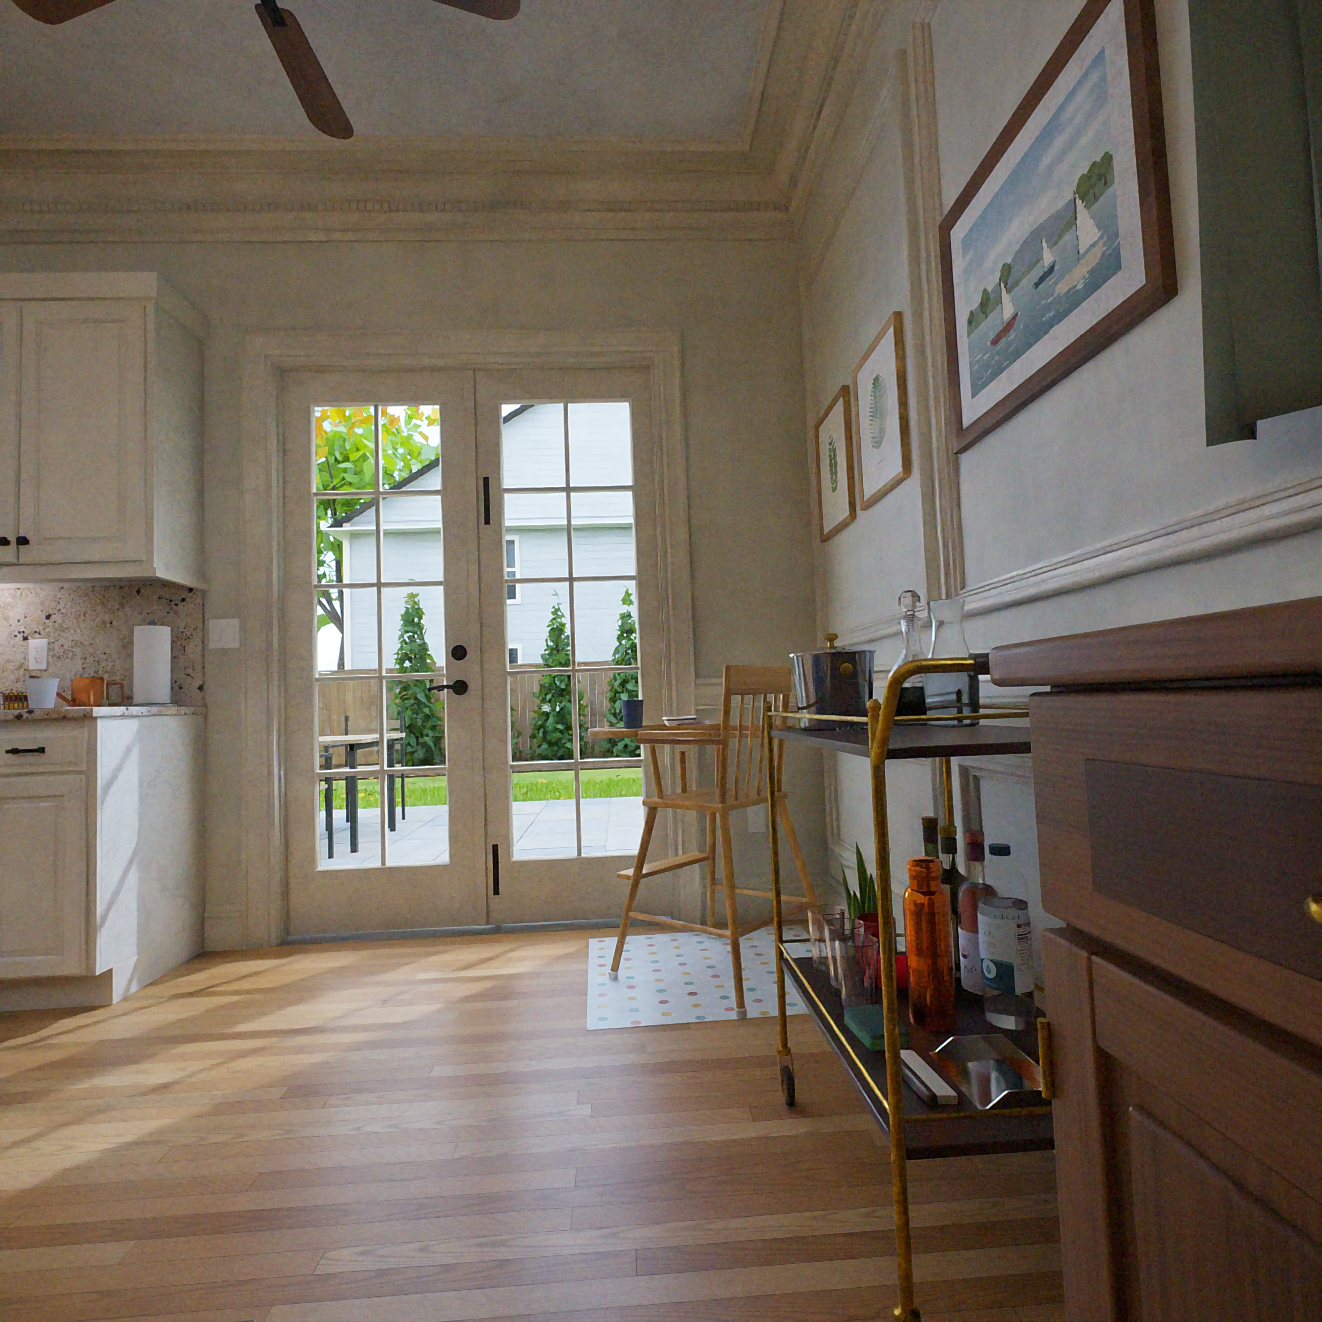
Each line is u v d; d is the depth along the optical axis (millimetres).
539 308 3101
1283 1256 334
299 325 3044
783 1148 1472
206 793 2915
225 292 3036
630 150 2914
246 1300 1139
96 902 2300
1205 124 912
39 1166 1506
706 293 3143
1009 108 1488
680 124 2824
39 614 2902
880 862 966
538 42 2453
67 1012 2308
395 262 3080
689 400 3111
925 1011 1283
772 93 2683
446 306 3081
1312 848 309
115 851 2393
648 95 2684
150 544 2646
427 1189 1387
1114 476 1214
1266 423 928
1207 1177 377
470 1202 1346
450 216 3073
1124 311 1146
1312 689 311
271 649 2961
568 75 2586
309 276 3058
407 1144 1534
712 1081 1741
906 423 2055
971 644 1728
